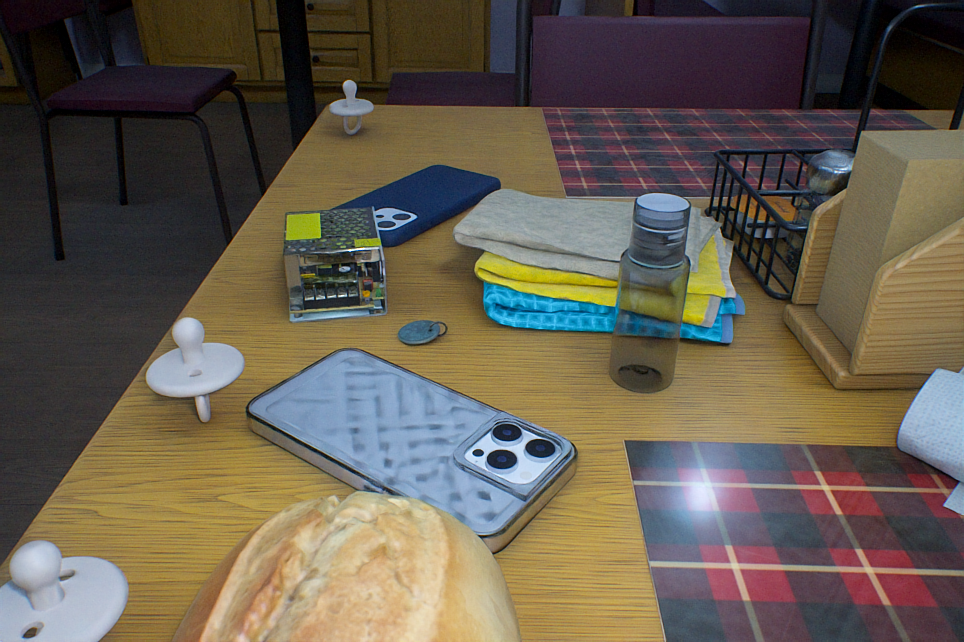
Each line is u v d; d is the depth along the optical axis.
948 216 0.383
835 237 0.437
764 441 0.377
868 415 0.396
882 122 0.860
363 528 0.216
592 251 0.496
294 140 2.282
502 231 0.502
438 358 0.437
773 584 0.300
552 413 0.394
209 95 2.178
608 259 0.491
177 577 0.301
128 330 1.926
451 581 0.202
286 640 0.185
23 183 2.793
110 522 0.325
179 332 0.359
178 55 3.604
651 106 1.171
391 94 2.136
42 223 2.488
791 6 3.909
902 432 0.356
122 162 2.562
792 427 0.387
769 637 0.279
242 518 0.328
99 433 0.377
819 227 0.446
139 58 4.028
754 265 0.547
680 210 0.366
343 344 0.449
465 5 3.503
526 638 0.278
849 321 0.423
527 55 1.155
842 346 0.431
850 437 0.381
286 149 3.180
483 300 0.477
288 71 2.182
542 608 0.290
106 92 2.084
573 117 0.867
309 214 0.519
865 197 0.406
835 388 0.417
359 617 0.188
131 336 1.902
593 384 0.417
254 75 3.644
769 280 0.527
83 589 0.256
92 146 3.169
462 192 0.634
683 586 0.298
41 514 0.330
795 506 0.337
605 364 0.434
